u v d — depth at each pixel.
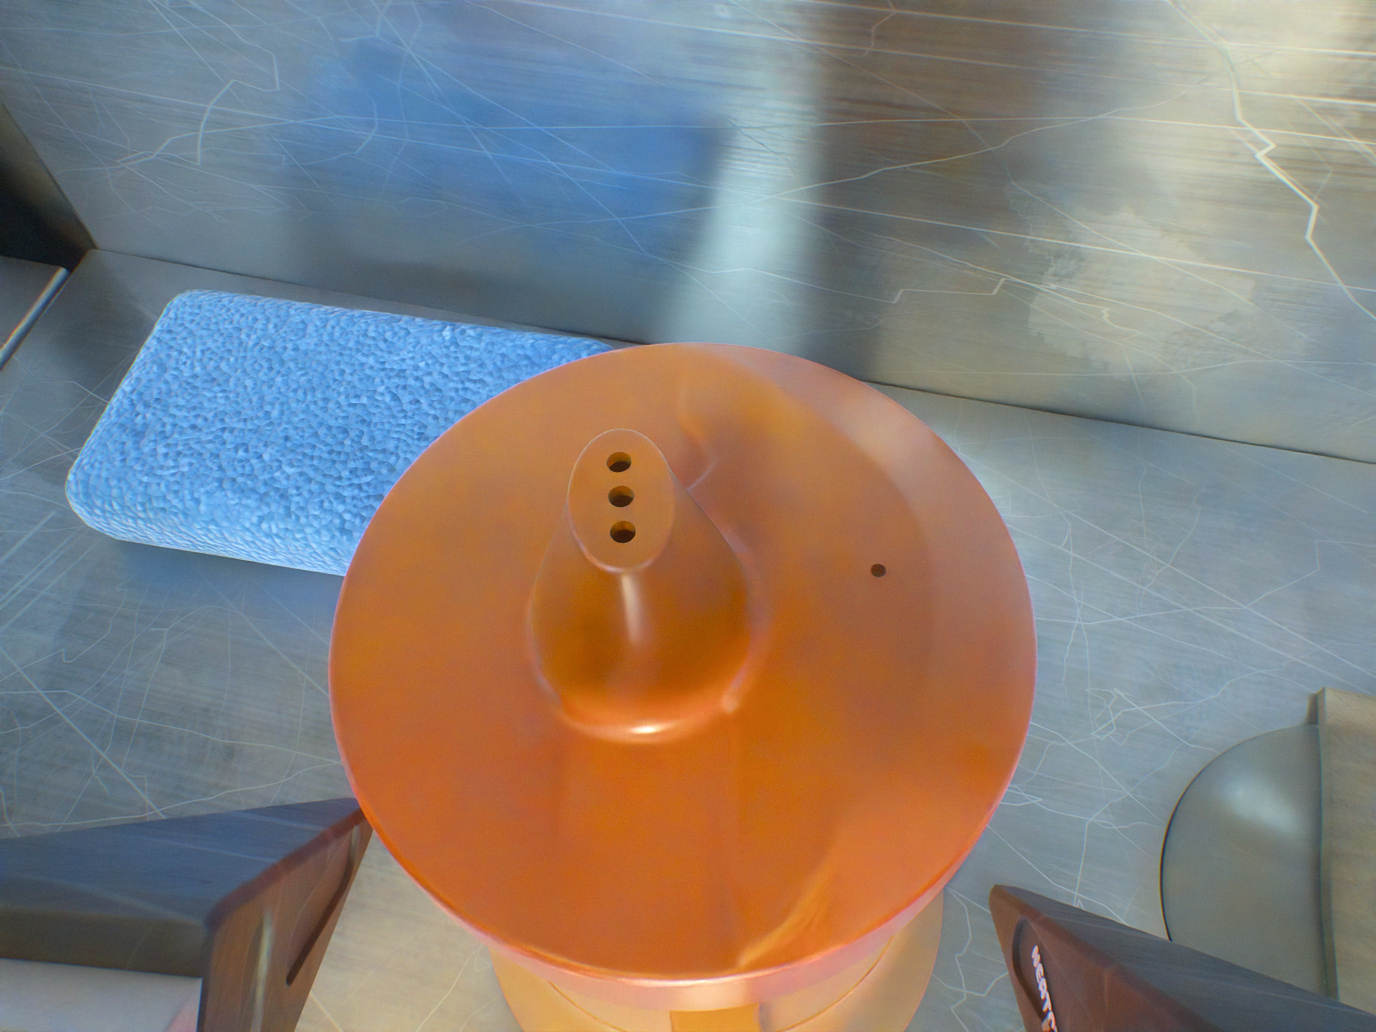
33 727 0.262
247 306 0.293
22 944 0.090
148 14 0.263
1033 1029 0.133
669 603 0.120
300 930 0.121
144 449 0.271
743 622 0.134
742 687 0.135
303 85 0.268
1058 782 0.240
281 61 0.263
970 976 0.221
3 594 0.281
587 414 0.160
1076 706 0.248
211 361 0.284
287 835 0.122
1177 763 0.241
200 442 0.271
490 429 0.160
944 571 0.138
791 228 0.263
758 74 0.232
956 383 0.291
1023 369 0.281
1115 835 0.234
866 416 0.153
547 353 0.279
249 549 0.268
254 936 0.105
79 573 0.283
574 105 0.251
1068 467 0.280
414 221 0.295
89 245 0.382
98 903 0.091
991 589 0.139
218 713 0.260
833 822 0.125
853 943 0.122
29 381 0.316
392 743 0.136
